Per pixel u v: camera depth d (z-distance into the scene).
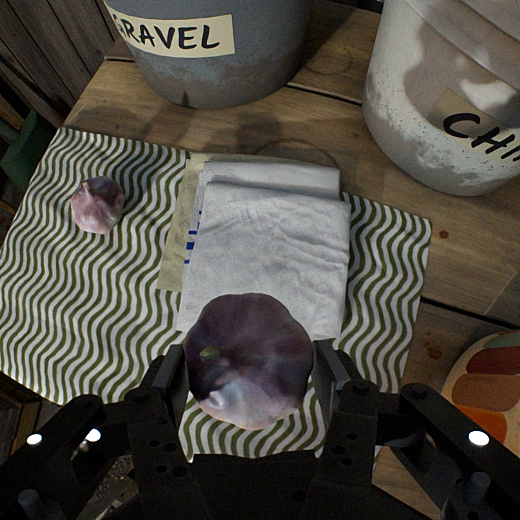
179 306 0.298
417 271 0.301
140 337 0.291
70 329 0.293
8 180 1.255
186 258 0.297
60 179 0.334
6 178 1.196
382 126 0.305
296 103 0.351
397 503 0.058
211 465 0.072
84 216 0.282
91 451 0.090
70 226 0.320
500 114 0.189
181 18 0.222
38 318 0.297
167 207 0.321
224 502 0.061
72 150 0.343
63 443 0.074
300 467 0.071
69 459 0.074
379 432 0.097
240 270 0.287
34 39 0.687
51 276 0.307
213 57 0.269
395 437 0.095
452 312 0.292
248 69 0.295
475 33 0.151
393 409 0.096
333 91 0.356
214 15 0.222
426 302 0.312
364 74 0.363
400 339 0.286
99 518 0.744
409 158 0.301
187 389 0.137
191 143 0.341
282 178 0.303
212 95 0.324
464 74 0.182
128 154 0.338
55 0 0.550
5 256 0.311
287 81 0.352
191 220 0.306
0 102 0.909
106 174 0.333
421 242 0.308
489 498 0.057
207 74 0.291
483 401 0.194
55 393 0.277
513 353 0.193
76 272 0.307
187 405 0.276
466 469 0.066
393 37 0.222
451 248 0.307
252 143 0.339
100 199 0.282
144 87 0.364
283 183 0.304
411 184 0.325
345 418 0.080
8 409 0.858
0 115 0.975
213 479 0.068
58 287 0.304
